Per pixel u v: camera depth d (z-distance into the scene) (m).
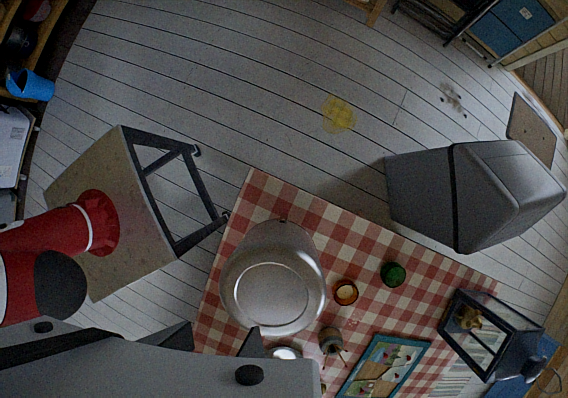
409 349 0.576
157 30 1.011
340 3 1.140
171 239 0.580
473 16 0.933
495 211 0.517
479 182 0.566
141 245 0.534
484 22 0.998
